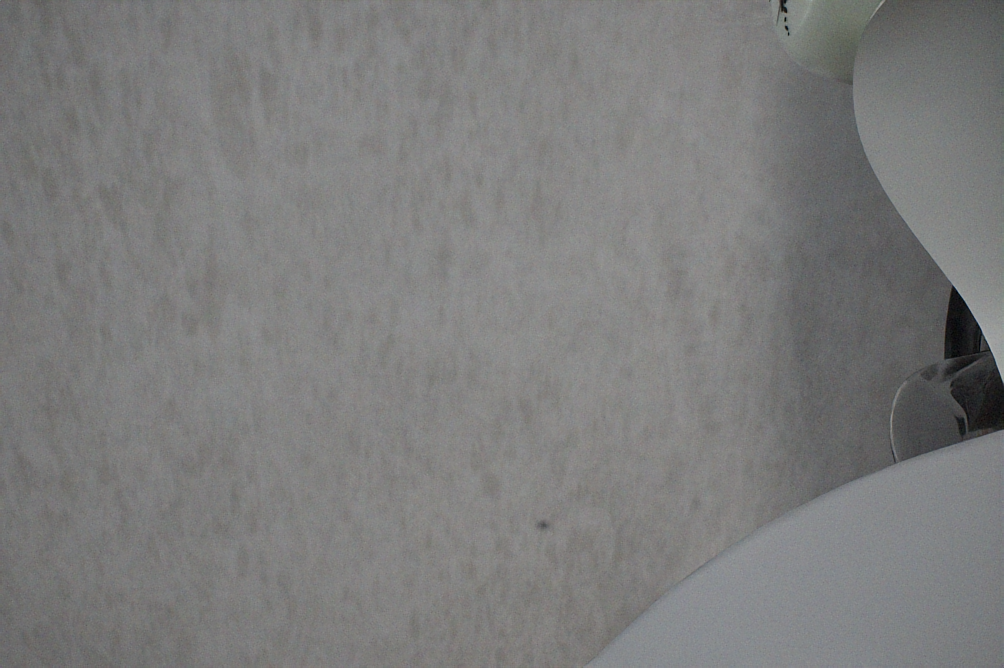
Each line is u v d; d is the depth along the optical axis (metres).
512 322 0.634
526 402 0.655
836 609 0.190
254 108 0.583
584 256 0.617
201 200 0.604
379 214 0.607
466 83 0.577
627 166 0.595
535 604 0.716
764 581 0.197
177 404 0.656
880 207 0.604
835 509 0.200
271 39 0.568
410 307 0.630
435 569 0.705
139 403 0.656
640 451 0.669
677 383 0.649
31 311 0.632
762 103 0.581
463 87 0.578
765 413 0.657
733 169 0.596
